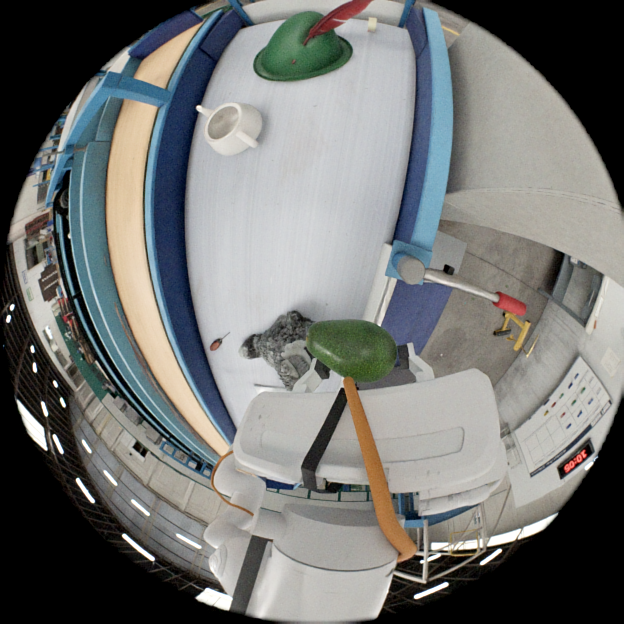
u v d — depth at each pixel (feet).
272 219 1.192
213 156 0.969
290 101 0.746
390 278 0.933
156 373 1.893
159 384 2.036
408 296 1.457
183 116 0.644
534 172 0.201
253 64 0.496
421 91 0.501
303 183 1.056
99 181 0.554
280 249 1.290
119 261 1.061
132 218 0.852
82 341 4.038
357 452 0.277
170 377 1.807
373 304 1.170
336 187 1.048
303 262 1.318
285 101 0.746
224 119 0.763
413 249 0.815
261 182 1.070
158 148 0.629
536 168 0.182
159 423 3.661
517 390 4.445
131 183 0.708
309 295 1.436
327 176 1.018
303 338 1.329
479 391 0.243
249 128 0.733
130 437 25.498
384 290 1.007
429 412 0.274
